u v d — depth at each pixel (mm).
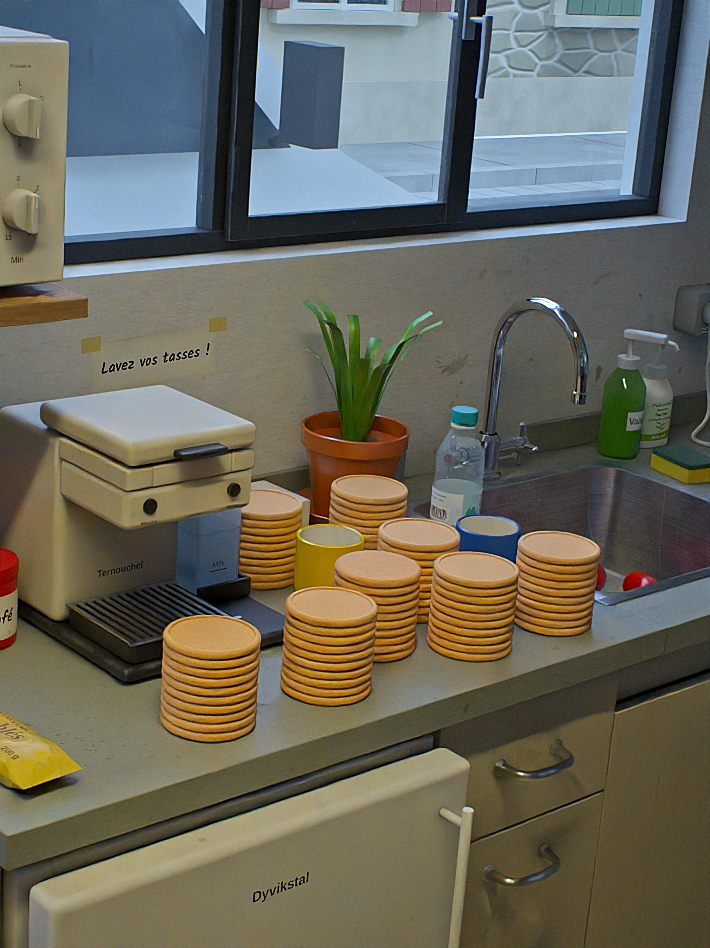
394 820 1896
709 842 2455
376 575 2022
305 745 1839
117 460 1886
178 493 1908
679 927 2466
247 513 2193
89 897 1644
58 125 1760
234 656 1795
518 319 2796
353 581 2016
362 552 2089
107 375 2309
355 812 1851
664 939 2449
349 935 1900
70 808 1671
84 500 1927
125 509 1872
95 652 1960
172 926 1722
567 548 2160
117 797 1698
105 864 1693
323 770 1900
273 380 2499
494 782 2100
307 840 1814
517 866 2177
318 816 1820
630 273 2943
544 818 2186
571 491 2795
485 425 2705
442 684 1998
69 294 1828
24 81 1721
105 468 1886
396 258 2588
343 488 2315
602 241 2875
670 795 2357
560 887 2250
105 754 1779
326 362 2555
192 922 1738
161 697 1845
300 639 1911
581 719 2178
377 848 1890
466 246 2675
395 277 2597
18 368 2218
